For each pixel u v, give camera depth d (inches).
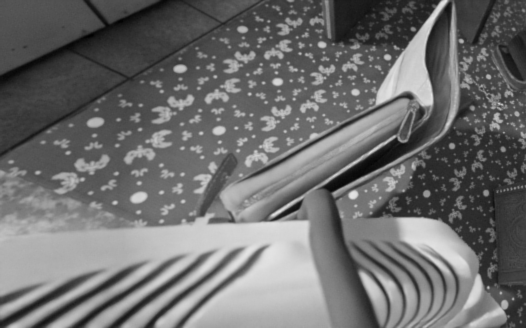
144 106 13.06
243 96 15.03
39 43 37.54
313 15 18.92
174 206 12.09
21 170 10.68
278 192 5.07
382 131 6.68
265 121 14.98
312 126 15.91
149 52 45.21
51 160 11.12
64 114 38.07
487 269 16.80
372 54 19.65
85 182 11.26
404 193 16.57
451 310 2.92
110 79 41.69
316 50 17.96
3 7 33.50
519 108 23.72
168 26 47.96
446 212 17.18
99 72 41.48
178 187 12.40
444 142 19.19
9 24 34.52
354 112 17.32
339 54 18.54
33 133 36.15
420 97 8.45
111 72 42.08
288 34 17.59
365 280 2.21
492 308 6.11
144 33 46.01
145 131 12.71
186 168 12.78
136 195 11.73
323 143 5.80
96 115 12.23
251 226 2.20
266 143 14.57
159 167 12.40
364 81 18.50
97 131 12.03
